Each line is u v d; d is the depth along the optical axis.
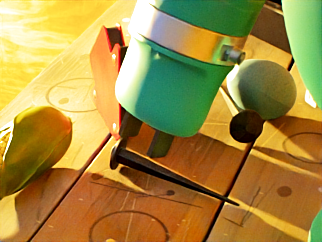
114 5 1.037
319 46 0.285
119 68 0.680
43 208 0.662
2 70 1.840
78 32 1.672
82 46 0.934
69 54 0.917
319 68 0.291
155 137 0.506
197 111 0.482
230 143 0.729
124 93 0.503
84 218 0.646
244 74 0.724
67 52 0.922
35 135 0.661
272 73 0.722
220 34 0.451
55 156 0.679
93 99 0.808
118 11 1.018
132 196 0.668
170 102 0.480
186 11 0.445
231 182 0.679
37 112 0.681
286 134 0.736
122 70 0.509
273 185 0.668
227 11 0.443
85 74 0.870
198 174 0.689
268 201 0.650
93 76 0.787
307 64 0.298
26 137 0.655
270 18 0.883
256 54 0.884
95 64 0.768
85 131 0.765
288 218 0.629
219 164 0.700
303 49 0.295
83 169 0.711
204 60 0.458
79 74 0.871
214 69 0.464
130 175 0.695
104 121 0.779
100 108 0.783
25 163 0.650
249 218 0.632
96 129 0.767
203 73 0.465
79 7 1.634
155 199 0.662
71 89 0.842
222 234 0.617
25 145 0.651
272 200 0.650
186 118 0.483
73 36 1.685
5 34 1.771
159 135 0.504
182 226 0.628
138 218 0.641
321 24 0.279
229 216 0.636
